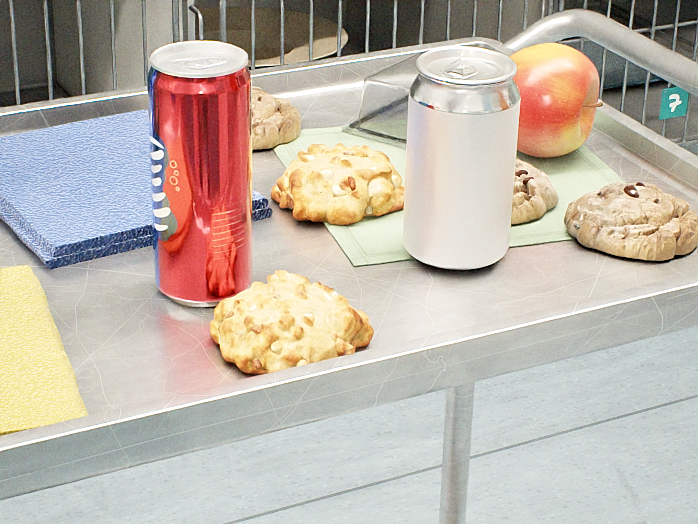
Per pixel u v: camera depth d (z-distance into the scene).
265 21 3.015
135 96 1.204
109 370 0.887
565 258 1.020
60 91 3.010
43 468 0.796
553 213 1.077
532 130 1.119
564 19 1.314
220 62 0.909
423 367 0.881
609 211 1.029
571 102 1.112
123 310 0.947
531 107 1.112
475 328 0.896
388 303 0.962
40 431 0.795
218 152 0.904
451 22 2.903
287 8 3.214
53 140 1.135
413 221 0.992
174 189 0.915
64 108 1.182
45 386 0.845
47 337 0.889
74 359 0.896
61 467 0.801
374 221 1.060
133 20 2.590
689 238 1.024
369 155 1.085
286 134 1.168
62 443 0.795
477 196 0.969
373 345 0.917
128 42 2.632
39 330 0.896
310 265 1.004
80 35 2.267
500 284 0.987
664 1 3.593
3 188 1.063
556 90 1.109
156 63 0.912
